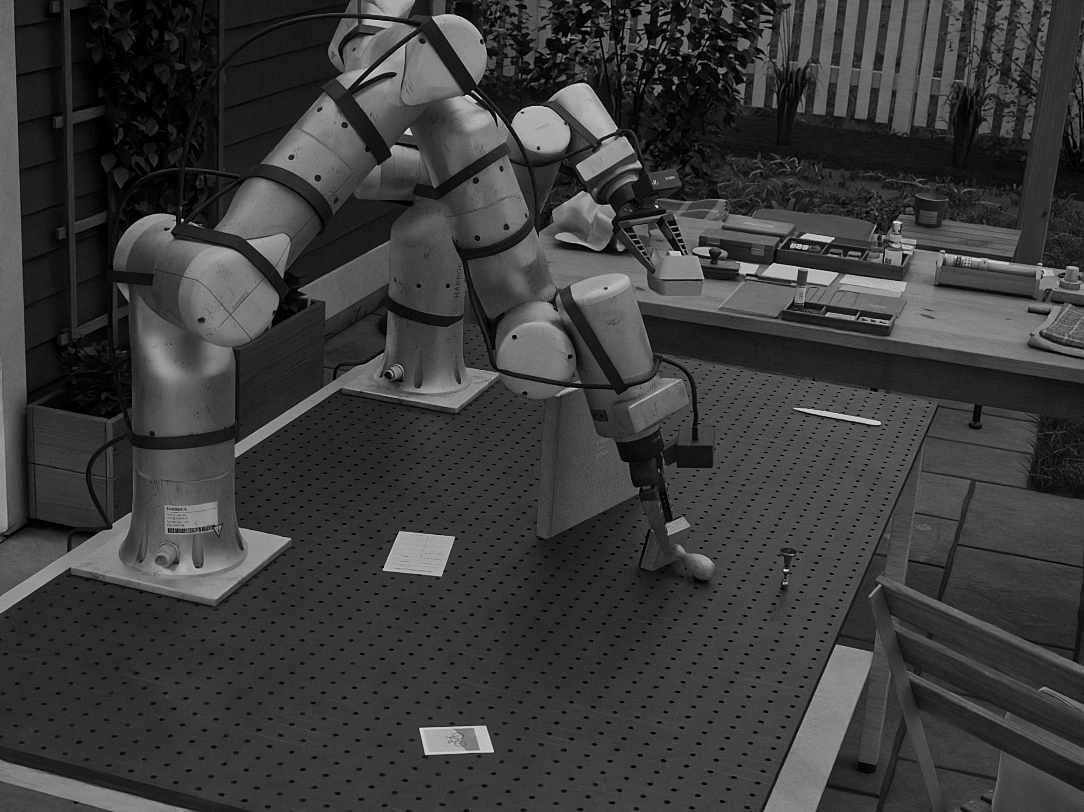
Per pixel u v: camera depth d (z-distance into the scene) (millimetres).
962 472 4757
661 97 6069
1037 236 5369
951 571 4137
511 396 2919
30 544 3937
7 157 3723
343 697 1940
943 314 3478
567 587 2241
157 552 2139
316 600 2158
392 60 2116
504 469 2609
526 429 2776
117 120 4061
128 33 3965
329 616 2120
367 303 5777
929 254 3938
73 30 3919
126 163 4087
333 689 1953
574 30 6450
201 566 2177
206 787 1750
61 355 4088
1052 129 5262
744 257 3768
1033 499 4605
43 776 1807
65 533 4004
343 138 2076
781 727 1944
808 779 2774
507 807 1752
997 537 4347
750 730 1929
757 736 1918
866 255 3787
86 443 3886
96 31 4005
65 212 4008
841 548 2416
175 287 2016
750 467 2684
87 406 4037
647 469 2243
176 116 4403
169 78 4177
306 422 2740
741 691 2012
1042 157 5295
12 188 3758
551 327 2189
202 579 2165
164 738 1832
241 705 1907
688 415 2889
